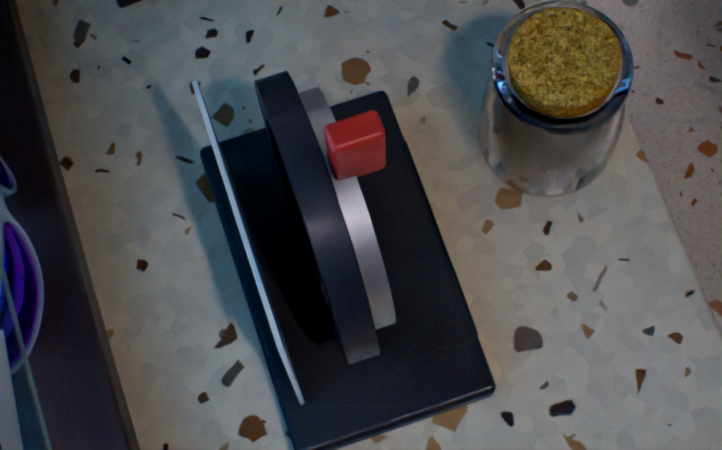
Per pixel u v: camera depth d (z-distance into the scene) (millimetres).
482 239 557
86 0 596
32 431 506
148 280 554
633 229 557
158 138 574
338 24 590
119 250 558
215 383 539
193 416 535
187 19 592
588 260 553
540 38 492
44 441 505
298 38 588
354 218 428
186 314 549
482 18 590
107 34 591
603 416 532
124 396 534
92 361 515
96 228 562
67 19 594
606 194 563
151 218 563
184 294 552
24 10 595
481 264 554
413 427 532
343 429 517
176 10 594
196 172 569
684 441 528
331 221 418
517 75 487
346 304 427
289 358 488
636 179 564
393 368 524
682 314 545
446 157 569
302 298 534
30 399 510
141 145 573
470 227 559
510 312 547
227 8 594
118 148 573
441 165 568
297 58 585
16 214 535
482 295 549
